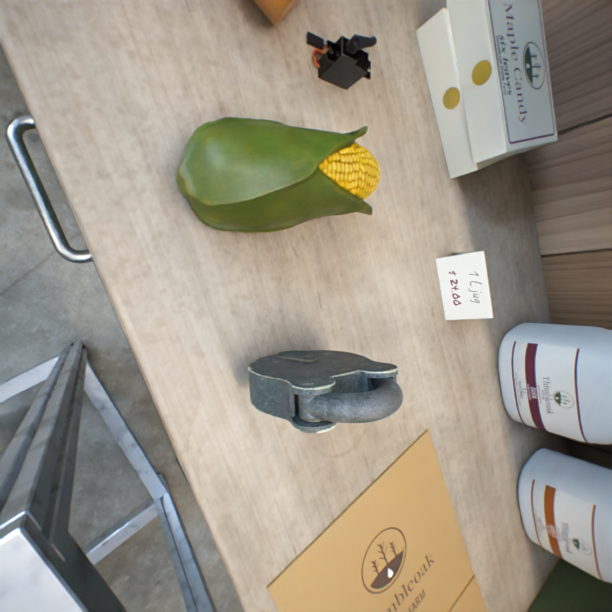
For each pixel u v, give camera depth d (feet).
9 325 2.850
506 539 1.376
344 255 0.923
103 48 0.626
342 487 0.936
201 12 0.715
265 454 0.814
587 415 1.094
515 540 1.413
